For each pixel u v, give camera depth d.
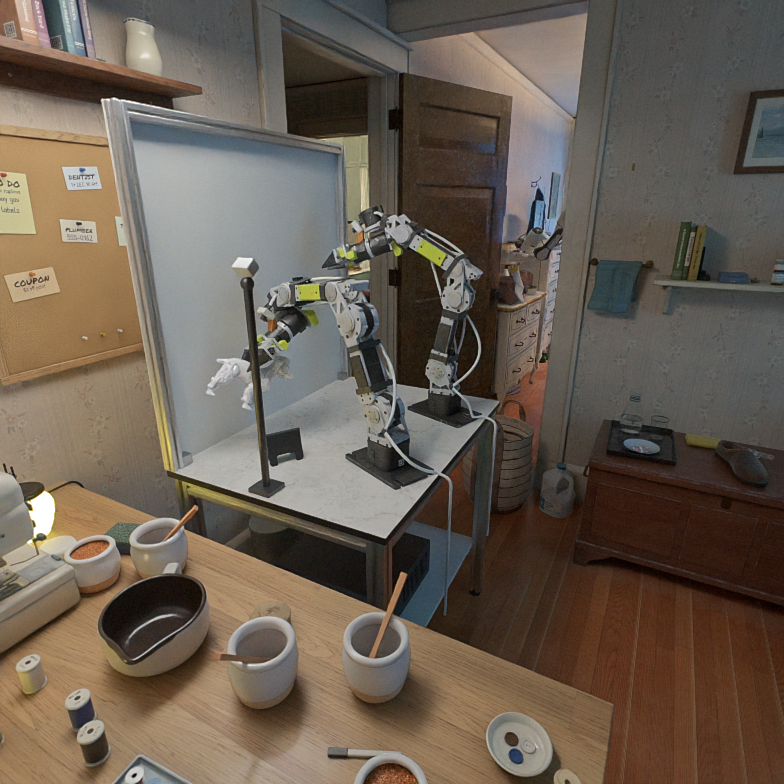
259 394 1.082
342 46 2.073
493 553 2.195
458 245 2.980
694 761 1.369
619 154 2.067
